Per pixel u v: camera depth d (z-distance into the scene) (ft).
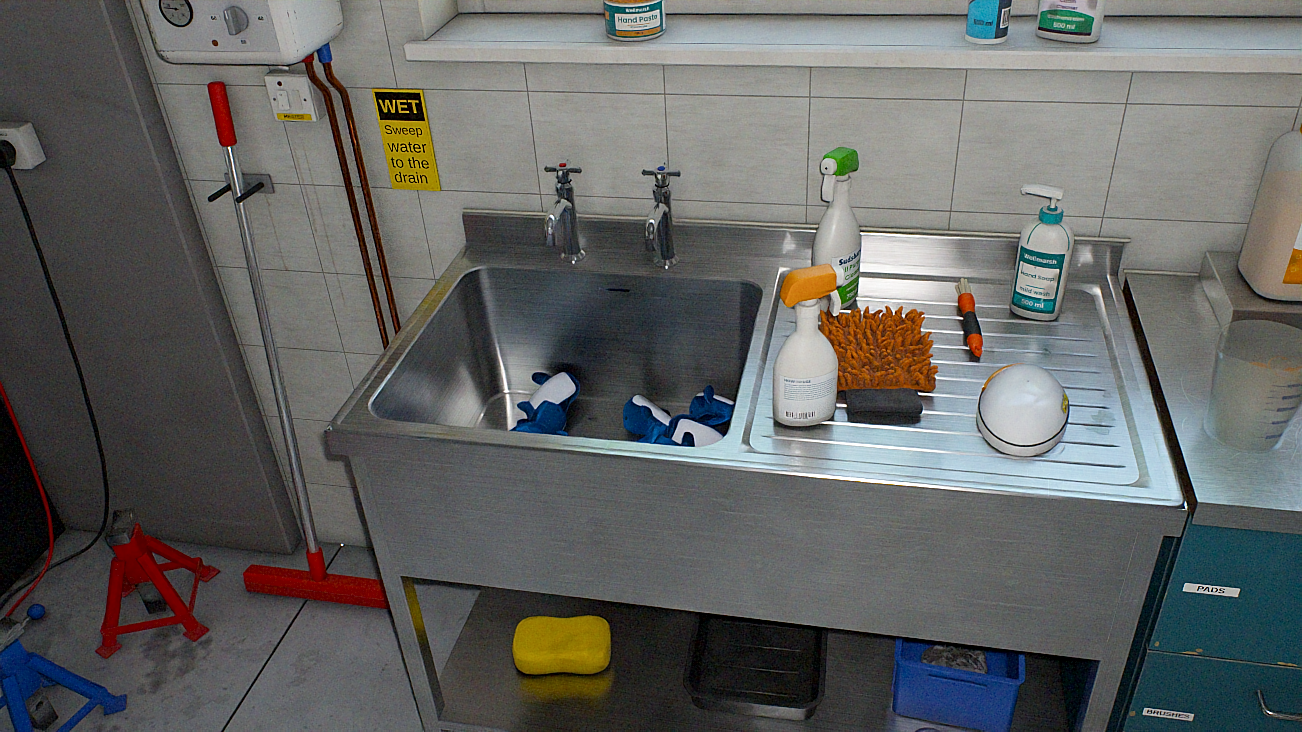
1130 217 5.799
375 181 6.688
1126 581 4.719
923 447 4.795
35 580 8.601
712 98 5.914
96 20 6.229
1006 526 4.618
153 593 8.057
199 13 5.540
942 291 5.946
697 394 6.494
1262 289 5.327
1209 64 5.182
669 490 4.914
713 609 5.307
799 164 6.028
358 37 6.154
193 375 7.728
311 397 7.878
